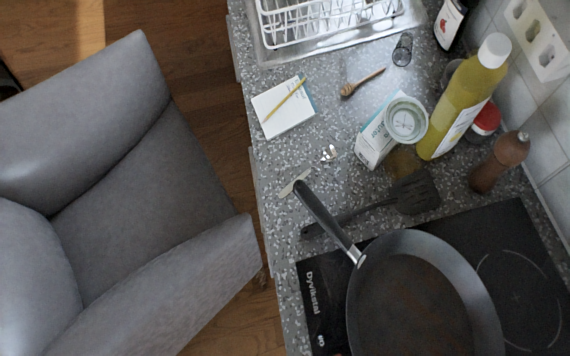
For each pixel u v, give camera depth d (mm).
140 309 909
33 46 2109
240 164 1861
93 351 880
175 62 2092
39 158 1132
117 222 1221
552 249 782
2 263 1005
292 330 716
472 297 715
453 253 723
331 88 926
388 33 985
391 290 735
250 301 1617
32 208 1194
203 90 2026
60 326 1023
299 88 916
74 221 1244
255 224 1745
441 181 834
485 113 825
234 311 1602
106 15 2203
